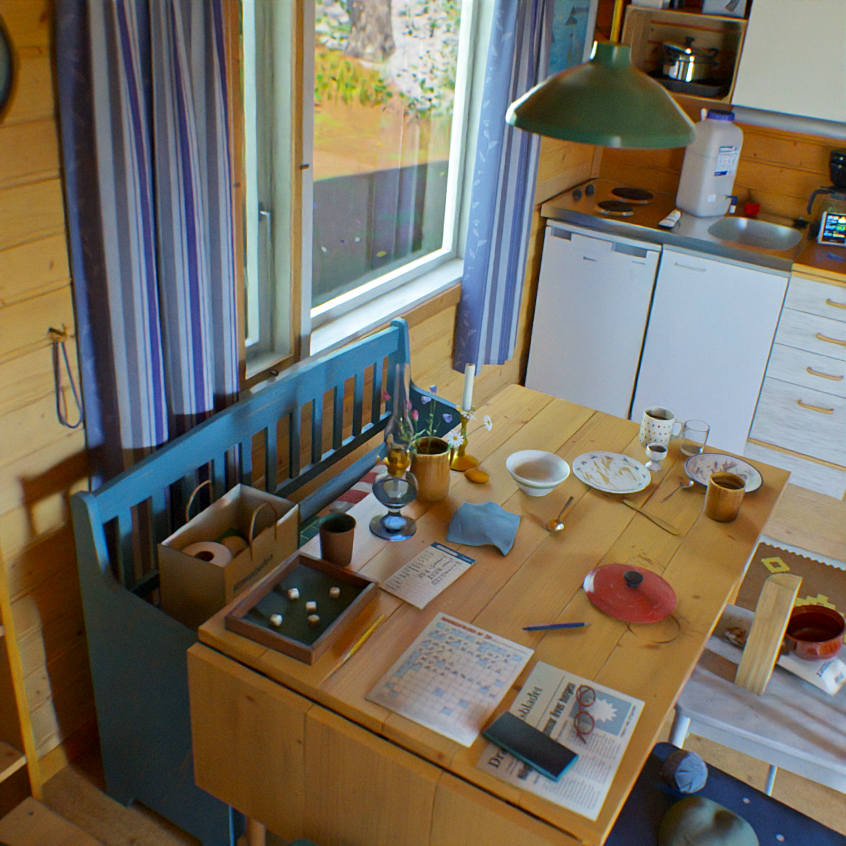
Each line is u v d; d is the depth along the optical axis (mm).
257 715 1709
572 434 2519
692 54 3867
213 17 1949
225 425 2221
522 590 1923
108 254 1888
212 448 2204
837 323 3475
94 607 2010
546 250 3975
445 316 3492
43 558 2114
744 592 3186
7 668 1746
